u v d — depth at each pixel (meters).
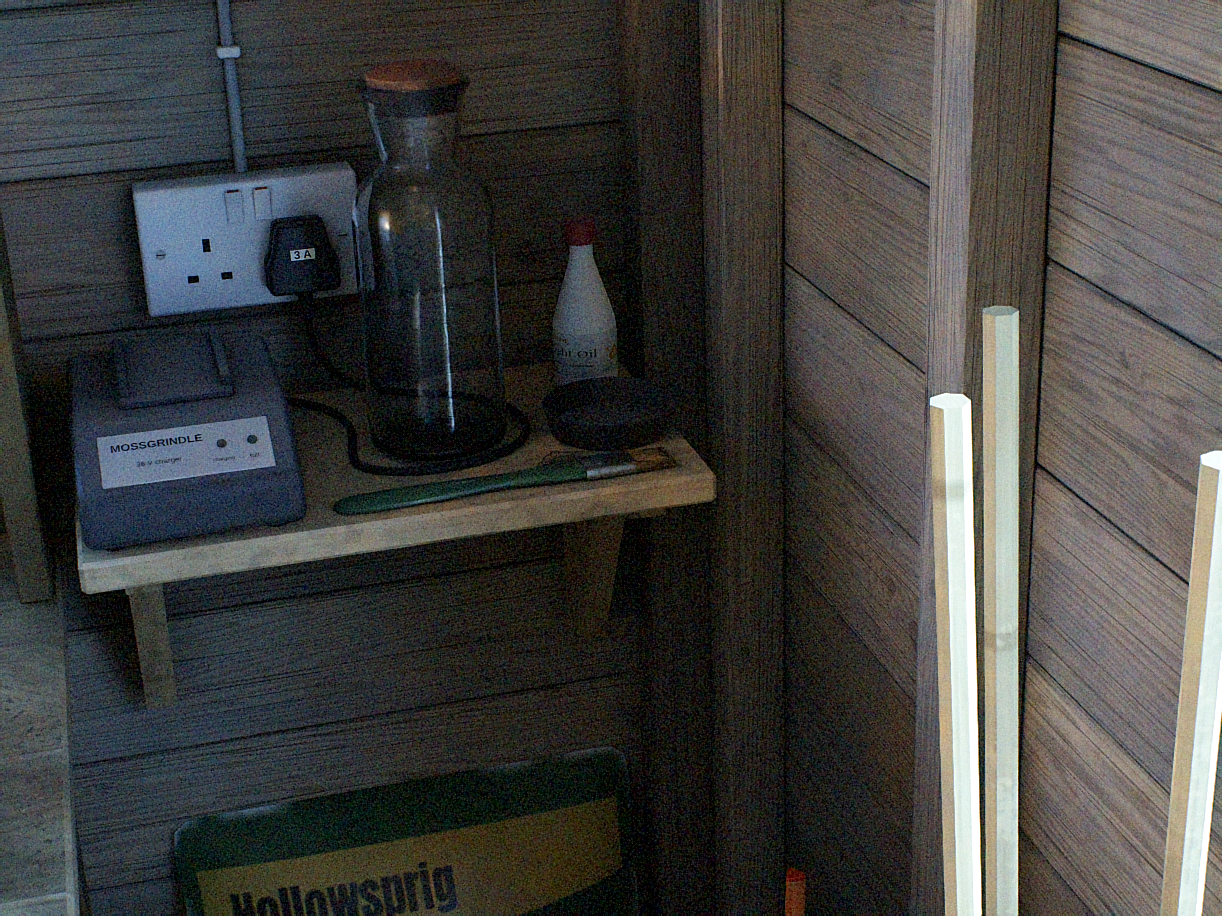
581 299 1.337
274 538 1.164
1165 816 0.934
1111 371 0.926
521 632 1.505
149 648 1.354
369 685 1.487
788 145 1.314
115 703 1.436
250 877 1.478
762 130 1.312
